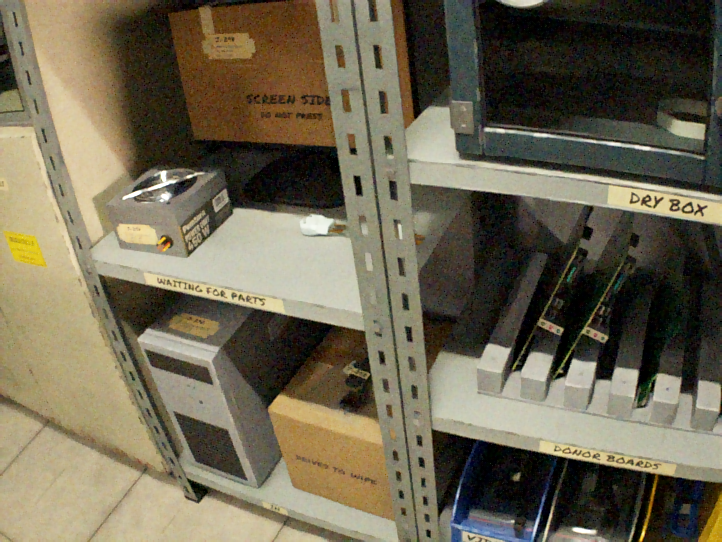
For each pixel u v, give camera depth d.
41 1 0.869
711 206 0.575
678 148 0.566
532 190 0.654
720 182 0.560
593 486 1.121
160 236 1.004
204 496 1.434
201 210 1.025
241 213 1.109
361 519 1.213
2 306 1.306
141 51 1.114
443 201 1.065
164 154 1.234
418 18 1.057
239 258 0.991
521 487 1.155
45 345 1.301
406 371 0.872
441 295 1.382
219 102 1.116
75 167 1.028
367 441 1.082
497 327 0.968
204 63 1.080
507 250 1.221
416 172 0.699
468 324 1.060
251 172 1.241
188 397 1.185
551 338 0.934
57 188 0.975
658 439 0.812
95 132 1.055
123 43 1.067
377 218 0.750
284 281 0.928
